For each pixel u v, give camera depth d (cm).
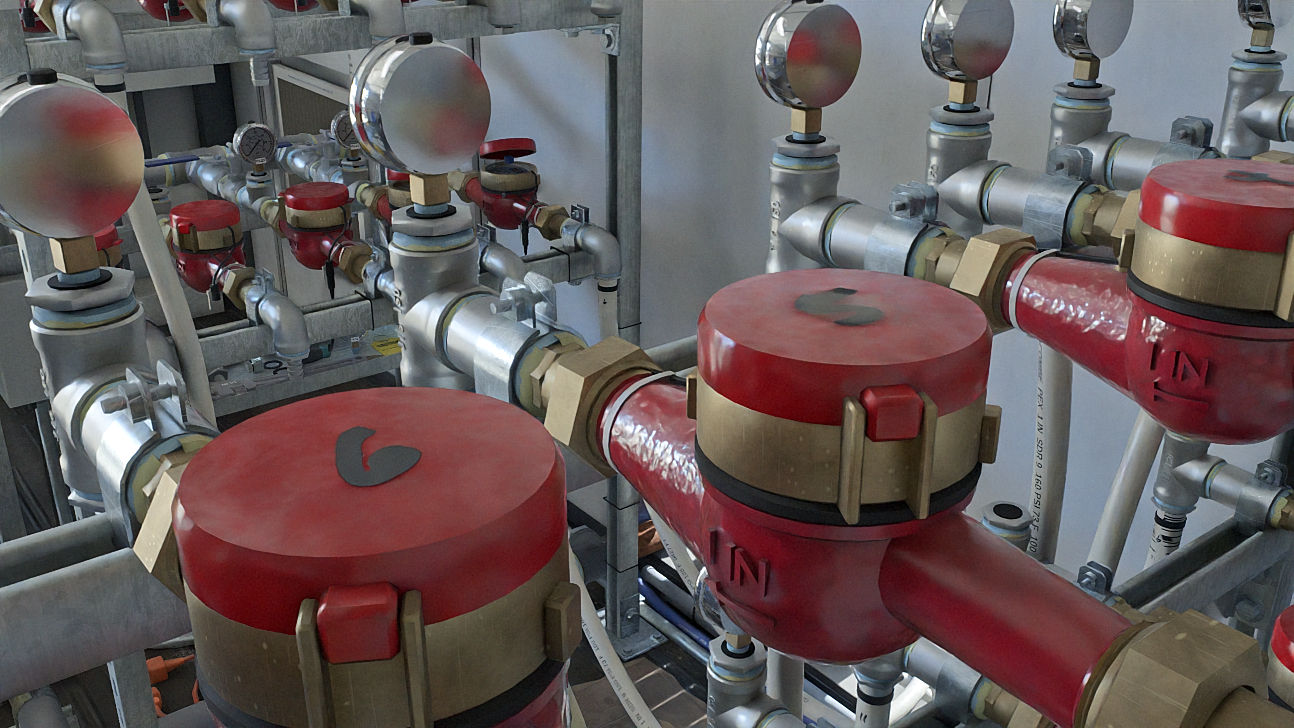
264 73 141.2
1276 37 121.5
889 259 69.4
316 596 25.5
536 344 53.7
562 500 29.3
